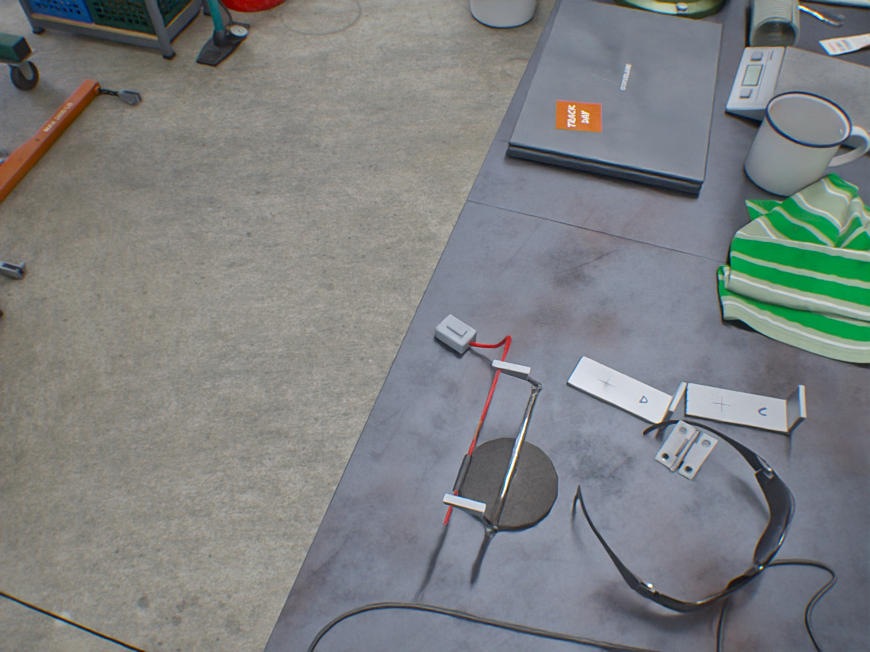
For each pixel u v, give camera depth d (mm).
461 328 650
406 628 524
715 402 626
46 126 2148
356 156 2121
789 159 731
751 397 628
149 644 1359
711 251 729
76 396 1664
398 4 2573
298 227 1963
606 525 568
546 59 865
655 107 816
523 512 562
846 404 630
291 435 1613
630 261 721
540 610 532
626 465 597
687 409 622
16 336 1758
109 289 1841
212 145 2147
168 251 1914
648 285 704
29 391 1671
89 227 1962
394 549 557
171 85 2310
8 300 1820
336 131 2183
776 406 623
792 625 524
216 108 2244
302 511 1514
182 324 1781
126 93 2257
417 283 1856
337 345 1749
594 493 584
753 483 588
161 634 1370
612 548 558
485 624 526
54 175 2077
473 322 678
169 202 2015
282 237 1942
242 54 2403
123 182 2060
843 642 517
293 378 1696
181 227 1962
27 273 1870
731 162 803
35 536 1475
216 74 2342
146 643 1360
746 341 667
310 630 523
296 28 2488
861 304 679
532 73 890
